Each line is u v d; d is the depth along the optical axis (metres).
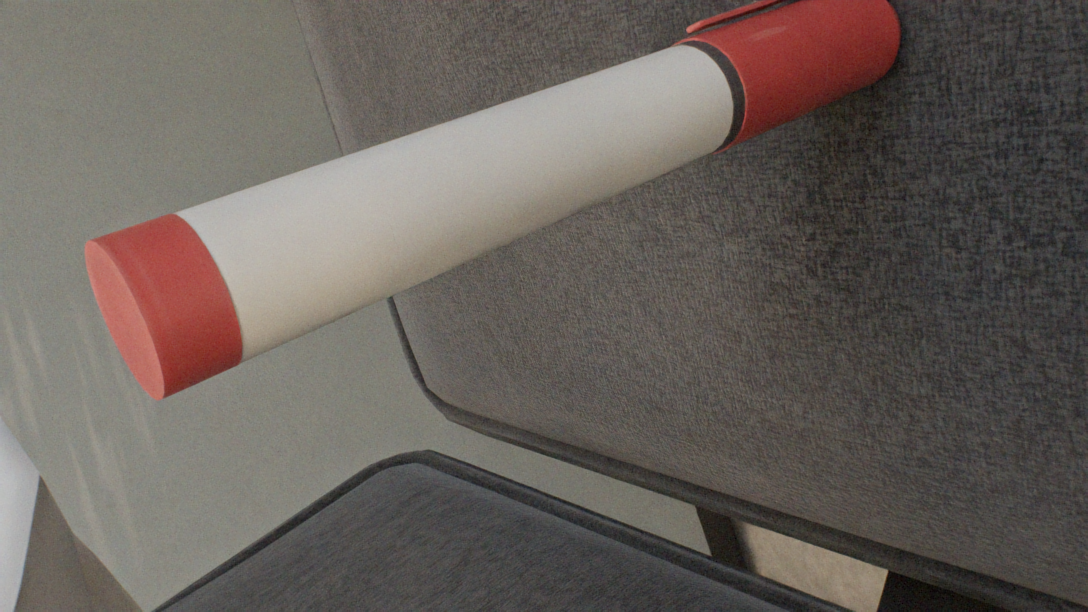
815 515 0.228
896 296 0.177
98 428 0.579
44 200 0.570
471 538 0.283
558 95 0.117
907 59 0.162
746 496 0.247
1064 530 0.173
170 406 0.605
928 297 0.171
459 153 0.105
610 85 0.121
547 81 0.232
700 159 0.202
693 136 0.128
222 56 0.640
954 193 0.162
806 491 0.224
